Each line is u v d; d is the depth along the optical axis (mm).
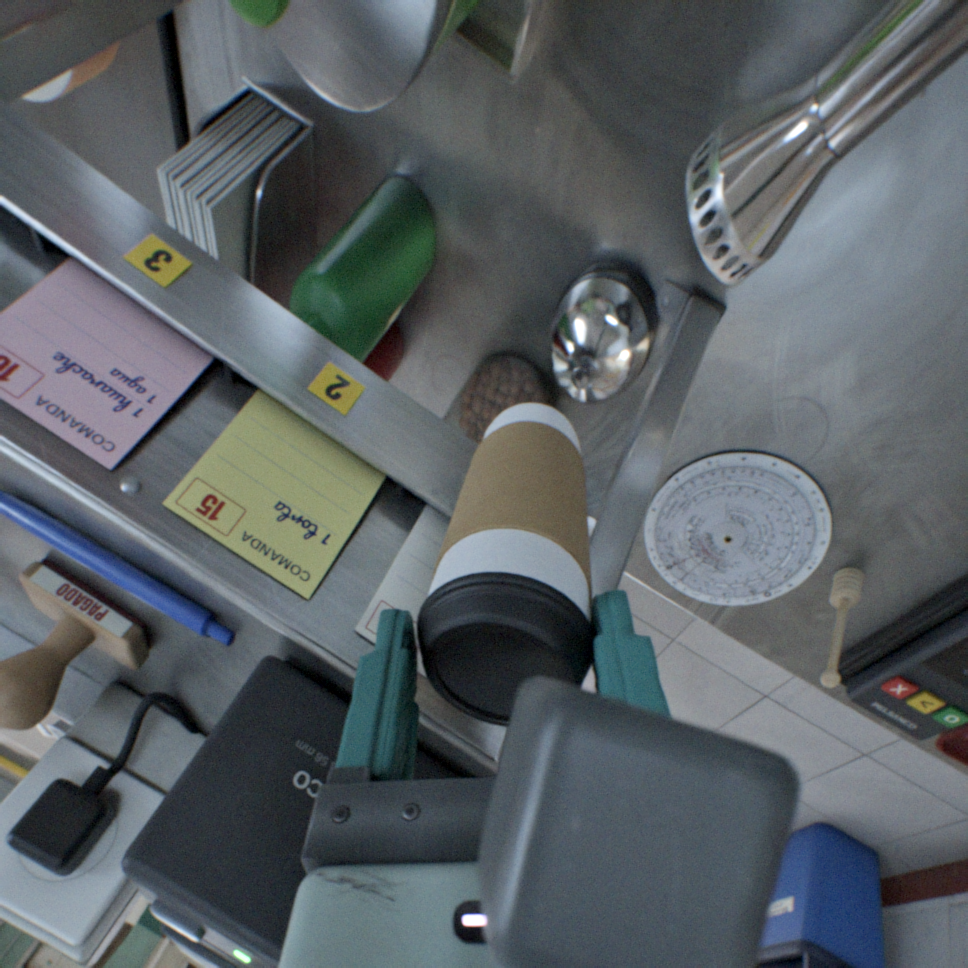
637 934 54
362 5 313
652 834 53
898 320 435
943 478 486
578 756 53
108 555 297
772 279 446
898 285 423
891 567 546
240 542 284
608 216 462
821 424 493
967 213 392
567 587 200
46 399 288
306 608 281
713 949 54
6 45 384
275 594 280
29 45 394
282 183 506
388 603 290
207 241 477
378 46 320
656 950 54
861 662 594
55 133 642
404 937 125
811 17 368
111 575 296
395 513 315
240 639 305
